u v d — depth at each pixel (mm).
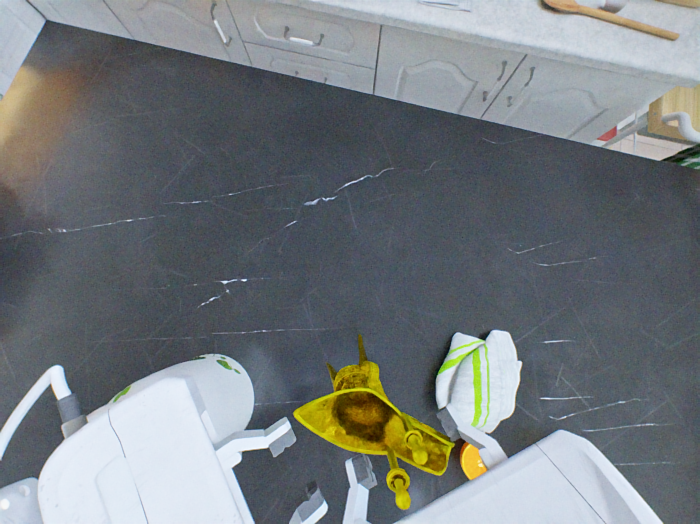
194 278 578
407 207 609
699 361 553
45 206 606
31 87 660
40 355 549
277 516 501
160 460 161
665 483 513
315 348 554
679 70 572
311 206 608
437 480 512
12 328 559
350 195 613
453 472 515
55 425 527
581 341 559
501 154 633
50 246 590
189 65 673
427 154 632
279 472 514
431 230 600
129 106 651
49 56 675
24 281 576
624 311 570
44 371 544
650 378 546
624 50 578
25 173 620
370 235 597
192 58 676
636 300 574
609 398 539
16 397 535
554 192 617
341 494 508
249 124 644
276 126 644
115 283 576
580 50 580
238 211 606
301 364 548
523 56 645
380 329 561
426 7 596
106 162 625
